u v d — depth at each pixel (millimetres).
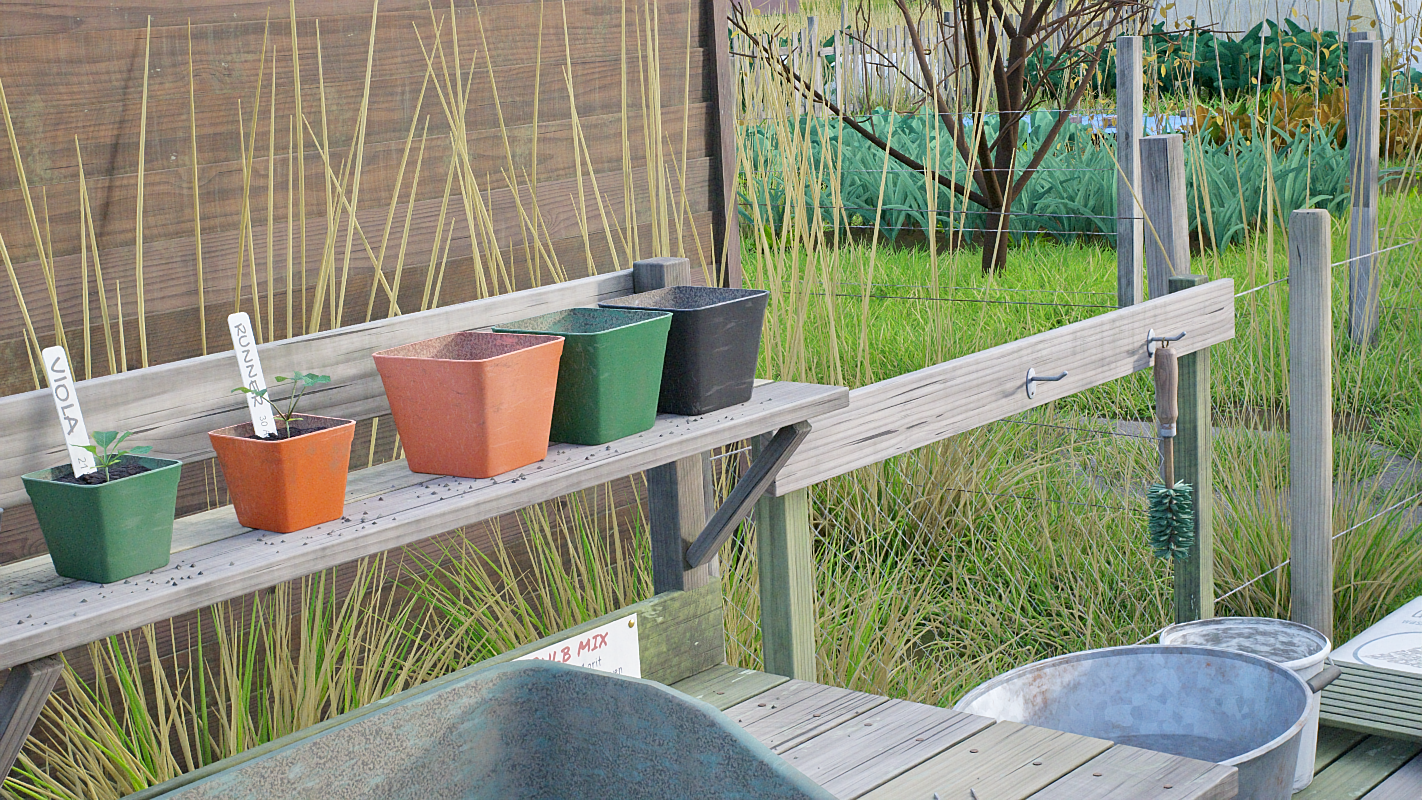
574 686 1908
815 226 4249
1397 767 2937
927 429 2654
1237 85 21339
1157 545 3092
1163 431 3069
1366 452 6657
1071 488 6177
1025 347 2814
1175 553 3094
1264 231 11525
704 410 2157
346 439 1796
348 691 3729
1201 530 3278
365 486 1929
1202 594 3297
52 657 1586
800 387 2271
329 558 1736
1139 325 3041
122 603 1592
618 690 1876
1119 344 3002
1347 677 3159
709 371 2148
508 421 1935
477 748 1903
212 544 1752
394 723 1830
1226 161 11271
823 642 4212
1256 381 7938
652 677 2348
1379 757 2971
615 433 2056
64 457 1816
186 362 1907
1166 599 5151
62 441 1814
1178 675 2749
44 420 1799
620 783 1883
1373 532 4906
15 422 1778
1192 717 2743
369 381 2068
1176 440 3270
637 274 2336
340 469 1800
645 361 2069
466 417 1911
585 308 2159
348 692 3730
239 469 1779
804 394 2232
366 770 1805
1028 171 10588
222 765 1913
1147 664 2756
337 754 1782
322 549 1730
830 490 5848
